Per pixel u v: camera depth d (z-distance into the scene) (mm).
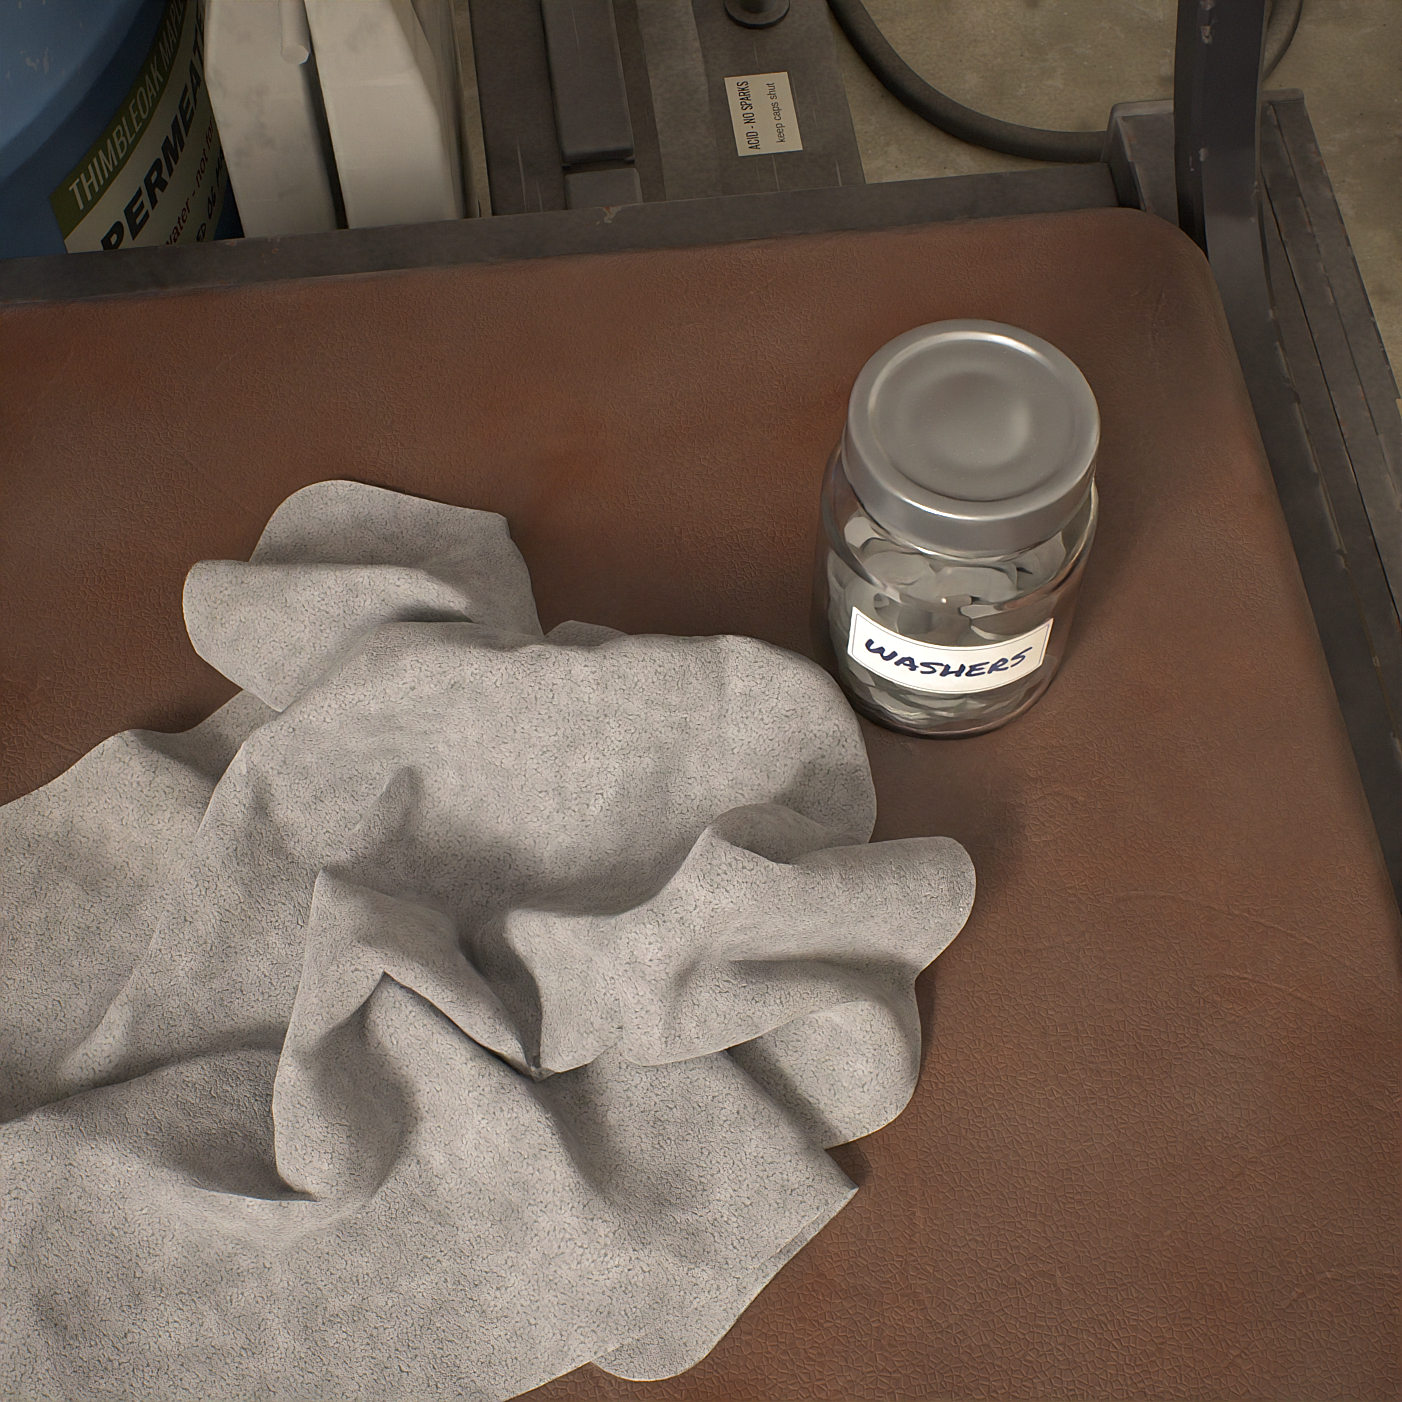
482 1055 547
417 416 671
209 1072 552
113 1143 529
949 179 821
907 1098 563
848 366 679
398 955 535
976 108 1437
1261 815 606
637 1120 556
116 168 950
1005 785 610
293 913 579
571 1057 549
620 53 1130
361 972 533
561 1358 531
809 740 594
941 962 585
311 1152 530
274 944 577
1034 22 1473
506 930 567
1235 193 734
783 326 687
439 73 949
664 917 528
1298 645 634
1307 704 624
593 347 684
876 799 608
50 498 656
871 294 693
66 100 888
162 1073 548
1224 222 736
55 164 910
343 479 659
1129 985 581
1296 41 1464
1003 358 557
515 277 698
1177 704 622
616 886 585
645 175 1091
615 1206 537
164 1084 546
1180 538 649
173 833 589
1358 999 581
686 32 1039
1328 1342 538
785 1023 574
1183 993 580
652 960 529
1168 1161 558
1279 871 598
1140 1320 539
